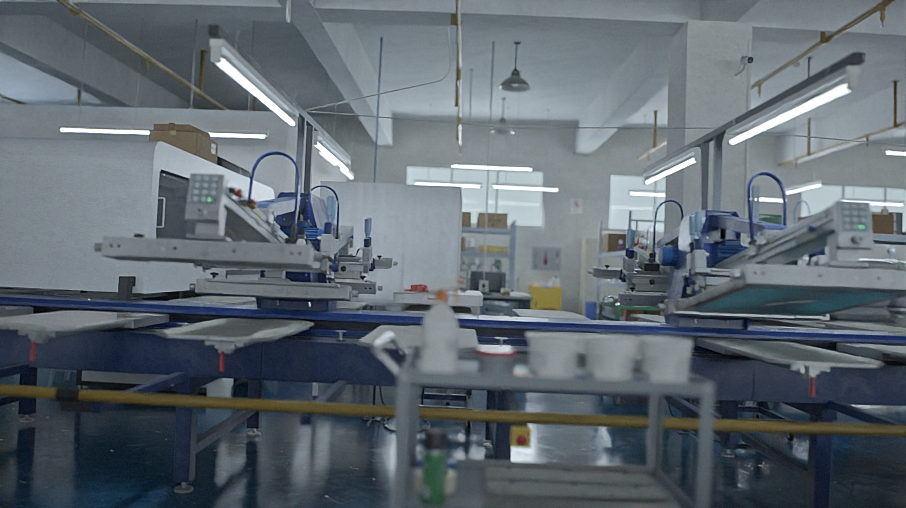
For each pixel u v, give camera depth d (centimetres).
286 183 927.1
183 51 1014.2
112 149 430.1
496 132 1236.2
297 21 699.6
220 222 260.1
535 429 521.2
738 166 642.7
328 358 338.1
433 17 674.9
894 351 314.7
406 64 1040.3
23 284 427.3
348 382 337.6
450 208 605.5
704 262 330.9
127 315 335.1
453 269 603.7
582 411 596.9
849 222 251.9
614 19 658.0
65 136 924.9
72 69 947.0
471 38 909.8
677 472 418.6
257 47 983.7
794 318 347.3
